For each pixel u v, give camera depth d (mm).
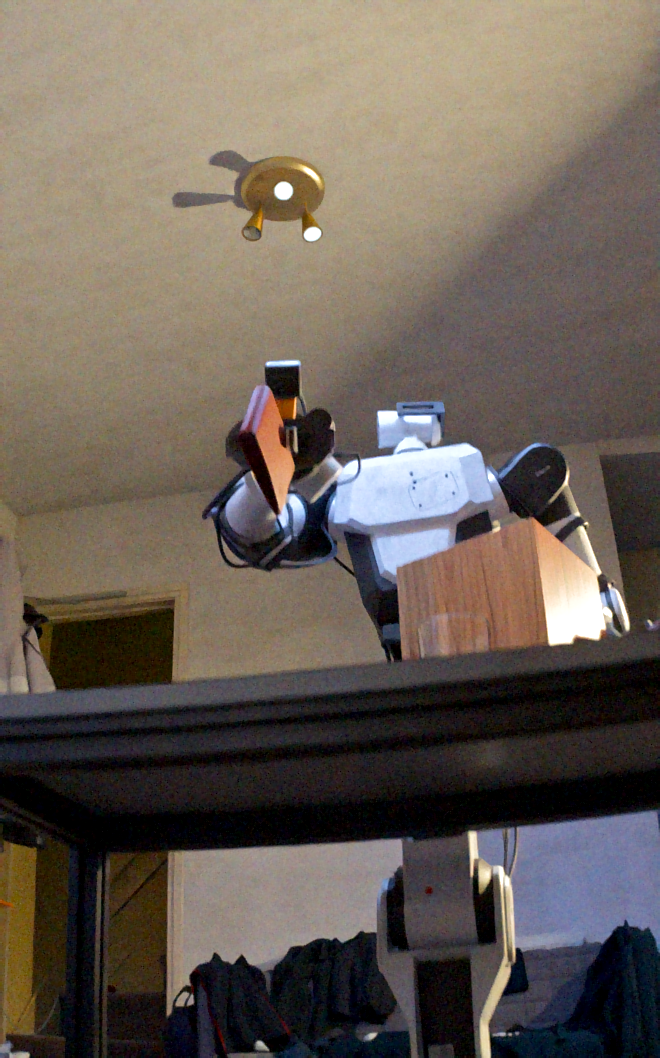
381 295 3313
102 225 2981
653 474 4202
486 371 3686
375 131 2696
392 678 990
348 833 1384
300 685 1007
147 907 4515
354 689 993
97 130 2649
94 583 4268
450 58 2469
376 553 1668
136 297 3282
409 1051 2336
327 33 2396
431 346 3554
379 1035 2426
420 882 1400
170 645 5161
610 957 2476
